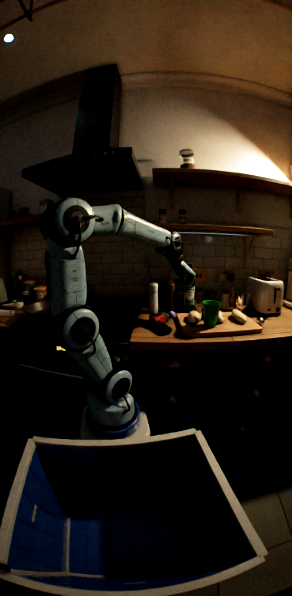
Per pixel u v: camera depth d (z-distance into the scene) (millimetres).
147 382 753
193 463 442
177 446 467
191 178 1011
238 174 897
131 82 982
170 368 731
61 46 503
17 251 1322
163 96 1018
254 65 616
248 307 1031
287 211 1088
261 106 936
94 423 505
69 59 651
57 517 262
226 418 758
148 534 277
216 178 973
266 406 729
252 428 772
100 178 919
